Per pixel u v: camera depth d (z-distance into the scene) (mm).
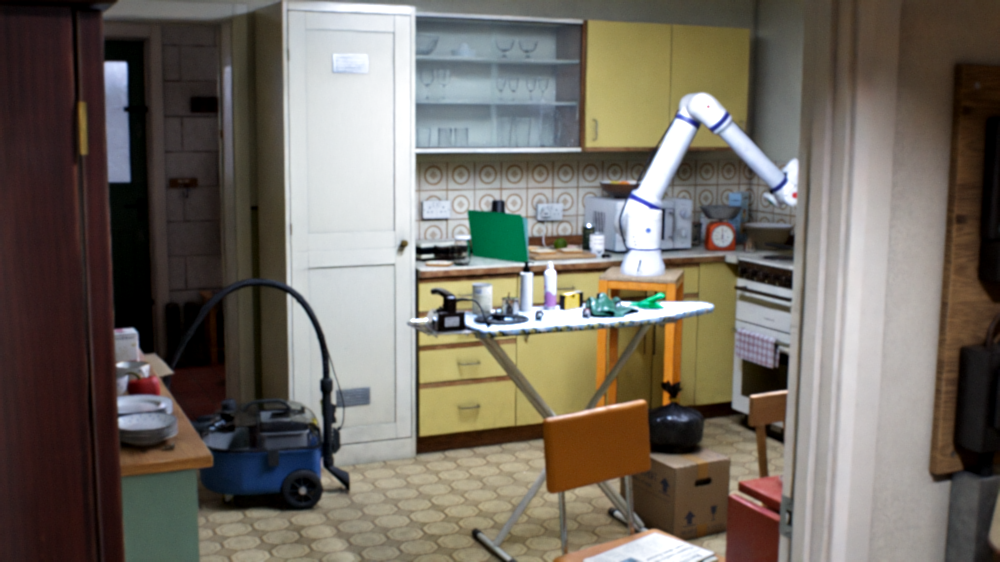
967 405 1702
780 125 6382
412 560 4138
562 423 2969
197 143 7349
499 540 4204
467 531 4434
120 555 818
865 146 1586
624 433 3099
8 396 771
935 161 1666
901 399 1703
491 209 5894
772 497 2595
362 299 5173
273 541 4303
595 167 6205
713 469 4371
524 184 6039
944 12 1635
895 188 1640
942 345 1709
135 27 7072
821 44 1604
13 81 745
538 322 4033
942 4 1631
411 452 5372
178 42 7210
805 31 1651
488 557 4175
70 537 801
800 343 1701
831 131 1611
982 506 1725
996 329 1743
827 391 1651
